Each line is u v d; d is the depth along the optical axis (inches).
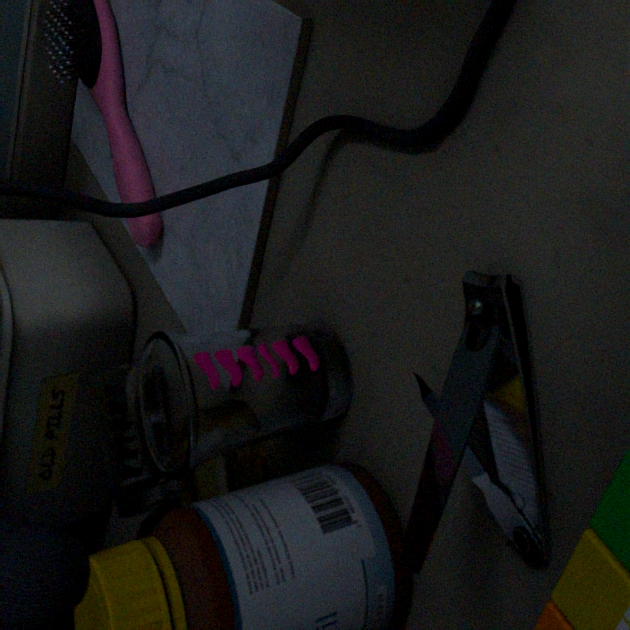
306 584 9.86
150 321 19.28
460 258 10.14
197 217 16.53
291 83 13.57
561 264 8.77
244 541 9.95
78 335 19.07
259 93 14.42
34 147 25.45
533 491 8.75
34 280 19.45
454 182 10.29
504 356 9.06
